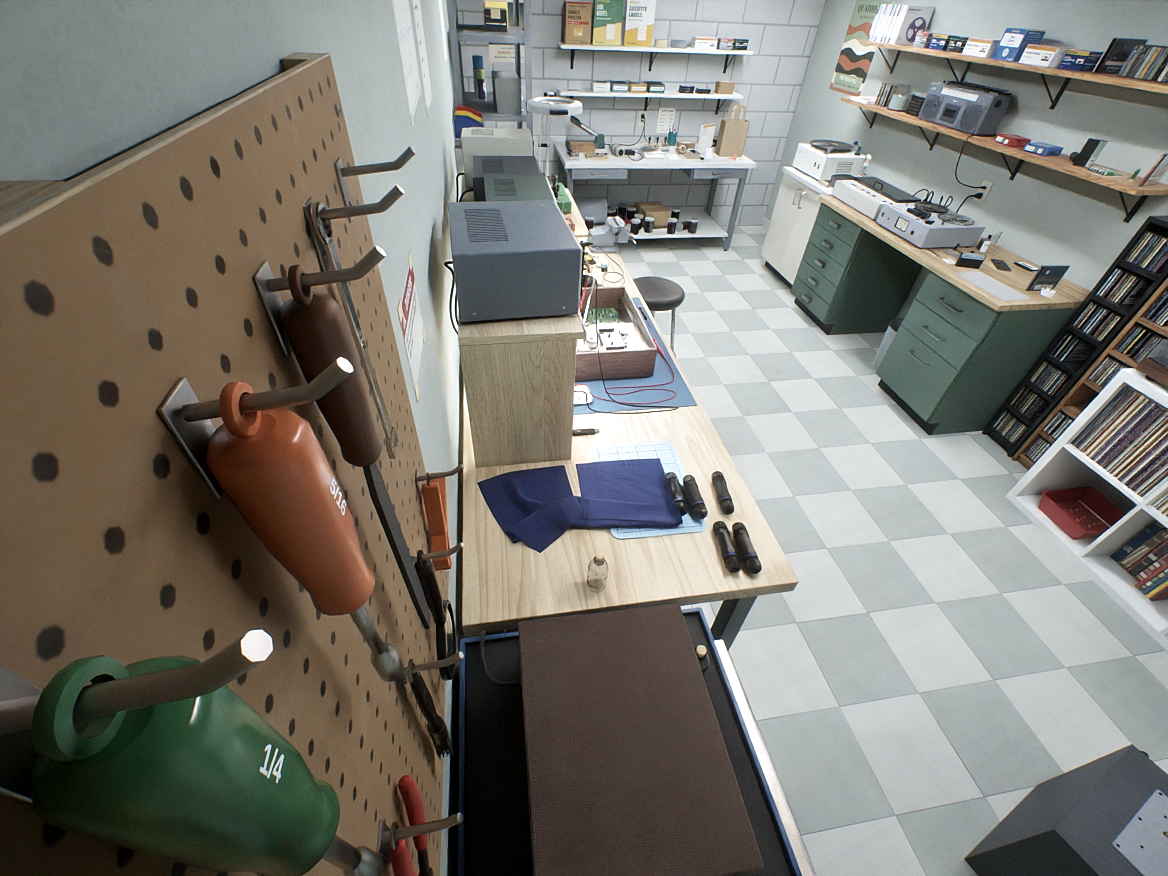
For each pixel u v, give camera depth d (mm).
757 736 828
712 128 4390
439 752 499
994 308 2288
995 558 2199
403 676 399
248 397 149
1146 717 1726
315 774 225
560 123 4350
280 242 232
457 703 901
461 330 1017
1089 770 1353
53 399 107
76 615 109
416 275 810
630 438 1346
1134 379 1941
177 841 103
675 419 1413
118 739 93
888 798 1521
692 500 1154
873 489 2481
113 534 121
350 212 274
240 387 149
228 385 147
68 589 107
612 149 4157
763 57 4265
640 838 581
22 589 97
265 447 152
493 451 1215
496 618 951
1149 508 1929
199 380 161
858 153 3595
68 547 108
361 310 366
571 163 3935
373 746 313
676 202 4961
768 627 1917
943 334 2586
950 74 3056
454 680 885
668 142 4485
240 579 175
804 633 1905
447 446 1066
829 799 1513
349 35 489
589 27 3805
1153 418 1915
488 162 1520
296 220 254
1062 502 2373
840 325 3558
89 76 154
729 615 1166
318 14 393
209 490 161
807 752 1605
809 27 4177
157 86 187
